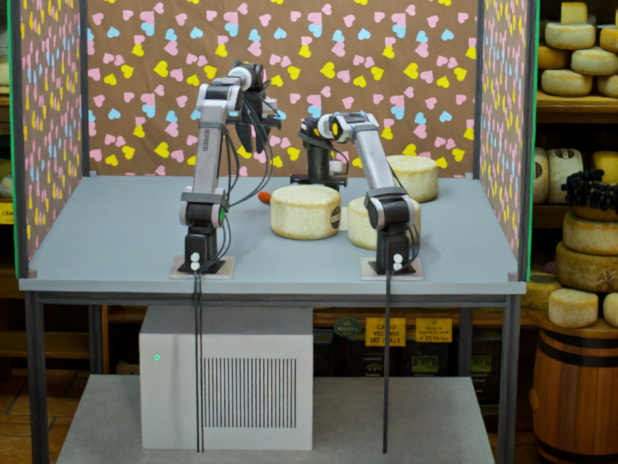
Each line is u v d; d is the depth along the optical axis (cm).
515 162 333.0
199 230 315.4
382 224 315.0
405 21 397.3
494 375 427.8
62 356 423.8
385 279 313.9
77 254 329.0
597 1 448.6
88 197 379.0
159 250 333.4
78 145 392.8
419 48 398.6
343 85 399.8
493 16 375.6
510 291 313.9
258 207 372.0
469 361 409.7
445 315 420.0
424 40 398.3
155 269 319.2
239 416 358.3
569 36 413.6
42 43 338.3
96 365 407.9
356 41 397.8
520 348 467.6
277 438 359.5
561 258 389.3
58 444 411.5
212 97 326.9
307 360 356.2
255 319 365.8
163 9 395.0
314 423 376.9
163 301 313.3
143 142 401.1
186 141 401.3
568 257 387.0
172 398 357.0
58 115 360.9
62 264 321.3
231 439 359.2
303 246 338.5
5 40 450.5
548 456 395.3
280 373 356.6
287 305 314.1
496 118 367.9
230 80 331.4
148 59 397.2
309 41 397.5
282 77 399.0
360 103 400.8
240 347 355.2
